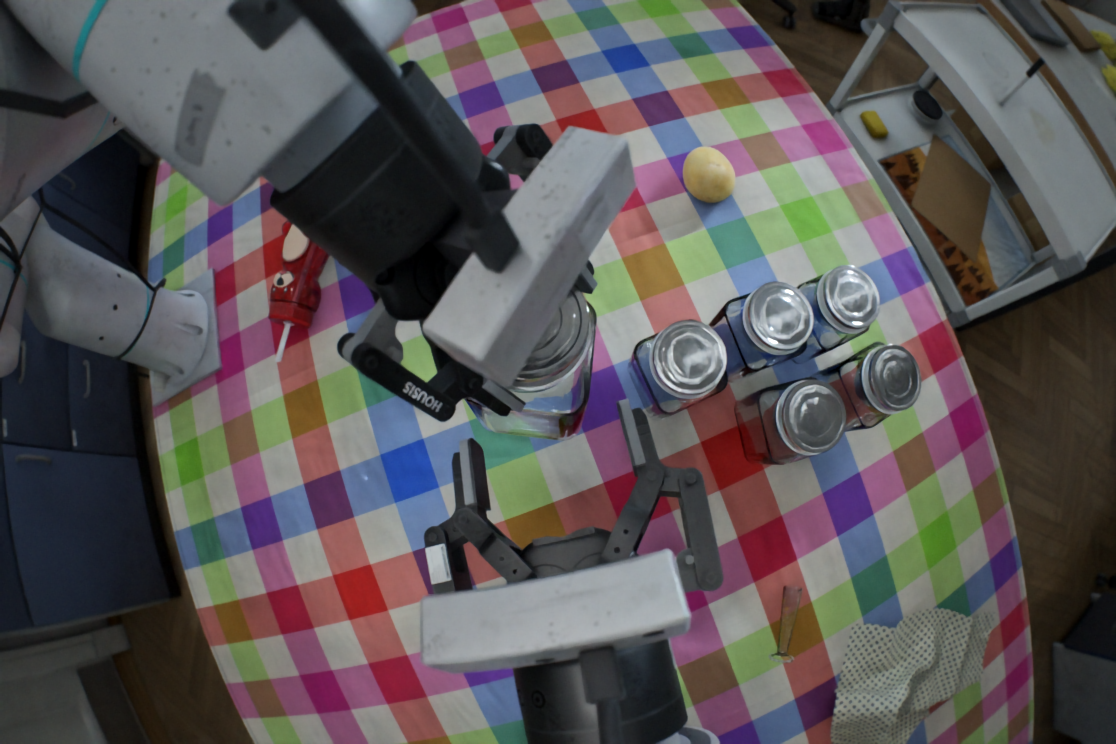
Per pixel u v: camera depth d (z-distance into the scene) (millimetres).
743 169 614
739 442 533
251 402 546
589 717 143
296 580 495
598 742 137
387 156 124
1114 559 1073
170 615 1103
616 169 143
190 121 79
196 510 511
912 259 585
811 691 460
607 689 117
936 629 465
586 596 132
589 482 525
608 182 142
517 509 519
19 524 531
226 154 91
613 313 568
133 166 1371
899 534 502
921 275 580
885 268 581
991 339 1306
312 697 458
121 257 389
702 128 629
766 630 482
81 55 51
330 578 497
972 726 420
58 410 810
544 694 152
